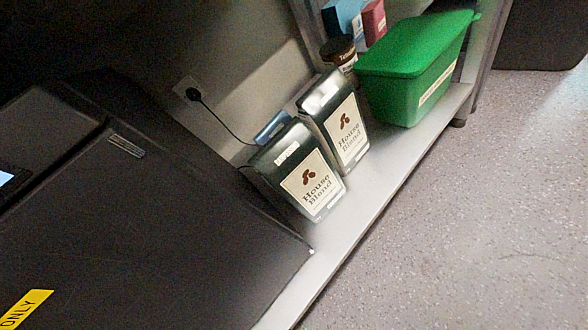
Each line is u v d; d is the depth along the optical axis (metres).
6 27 0.438
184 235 0.225
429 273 0.502
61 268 0.164
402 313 0.481
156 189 0.186
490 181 0.558
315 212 0.464
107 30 0.310
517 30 0.638
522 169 0.541
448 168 0.631
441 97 0.569
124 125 0.176
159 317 0.250
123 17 0.307
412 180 0.662
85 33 0.245
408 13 0.872
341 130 0.444
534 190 0.503
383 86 0.486
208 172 0.275
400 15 0.895
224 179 0.327
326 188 0.443
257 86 0.894
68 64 0.530
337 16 0.819
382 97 0.523
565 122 0.559
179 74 0.693
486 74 0.584
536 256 0.436
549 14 0.568
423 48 0.427
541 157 0.537
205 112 0.799
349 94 0.414
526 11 0.593
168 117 0.471
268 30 0.824
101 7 0.205
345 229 0.471
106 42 0.557
